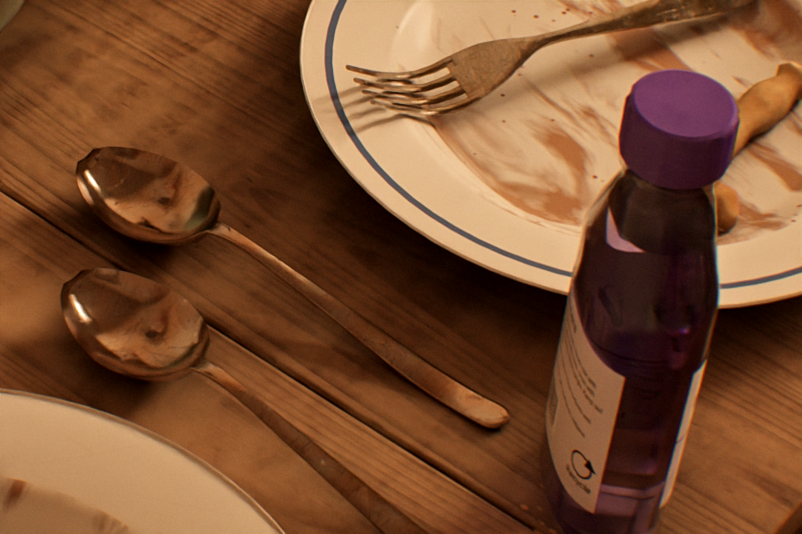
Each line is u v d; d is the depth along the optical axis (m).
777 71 0.877
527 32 0.908
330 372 0.780
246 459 0.750
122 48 0.909
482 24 0.912
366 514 0.726
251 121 0.877
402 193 0.815
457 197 0.816
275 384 0.775
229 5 0.930
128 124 0.874
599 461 0.686
